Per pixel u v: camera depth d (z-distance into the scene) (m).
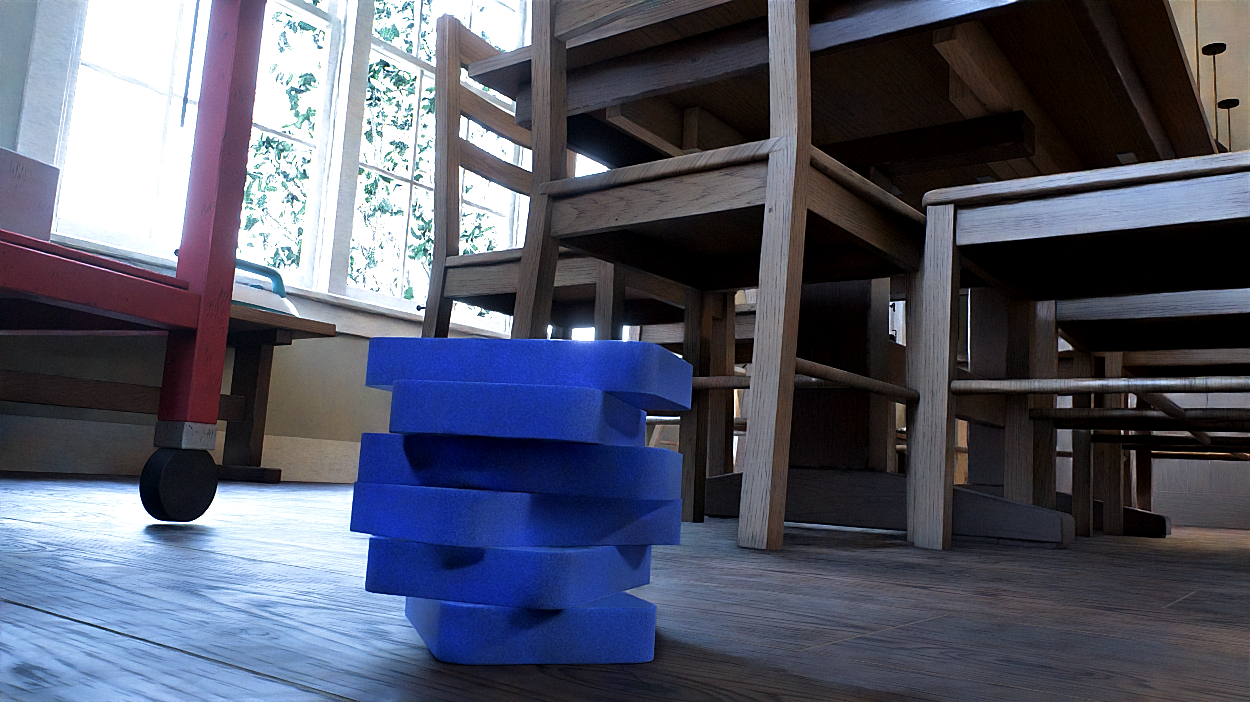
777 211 1.048
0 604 0.379
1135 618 0.551
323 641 0.339
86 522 0.826
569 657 0.323
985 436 2.369
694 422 1.556
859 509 1.500
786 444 1.004
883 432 1.559
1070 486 4.321
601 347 0.345
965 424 7.274
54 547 0.605
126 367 2.571
